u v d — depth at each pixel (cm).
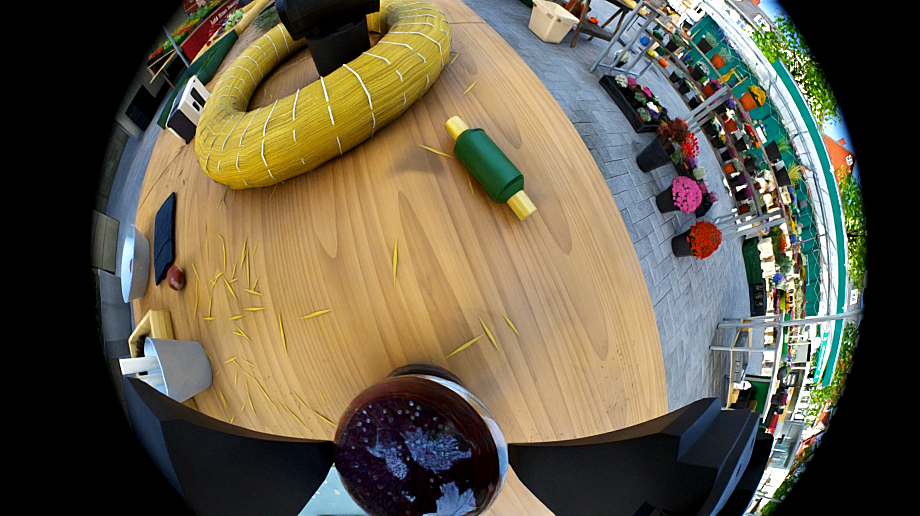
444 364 13.3
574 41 147.7
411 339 13.3
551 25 125.1
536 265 15.7
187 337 7.8
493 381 13.7
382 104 12.0
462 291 14.4
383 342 12.9
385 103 12.1
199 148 7.0
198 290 9.3
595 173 18.6
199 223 10.1
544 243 16.1
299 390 10.8
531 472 5.7
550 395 14.2
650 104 122.2
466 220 15.3
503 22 144.5
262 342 10.7
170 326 6.6
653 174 136.7
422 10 13.0
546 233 16.3
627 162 130.8
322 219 13.4
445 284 14.3
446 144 16.1
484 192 15.9
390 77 11.2
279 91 14.0
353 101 10.5
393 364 12.7
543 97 19.4
